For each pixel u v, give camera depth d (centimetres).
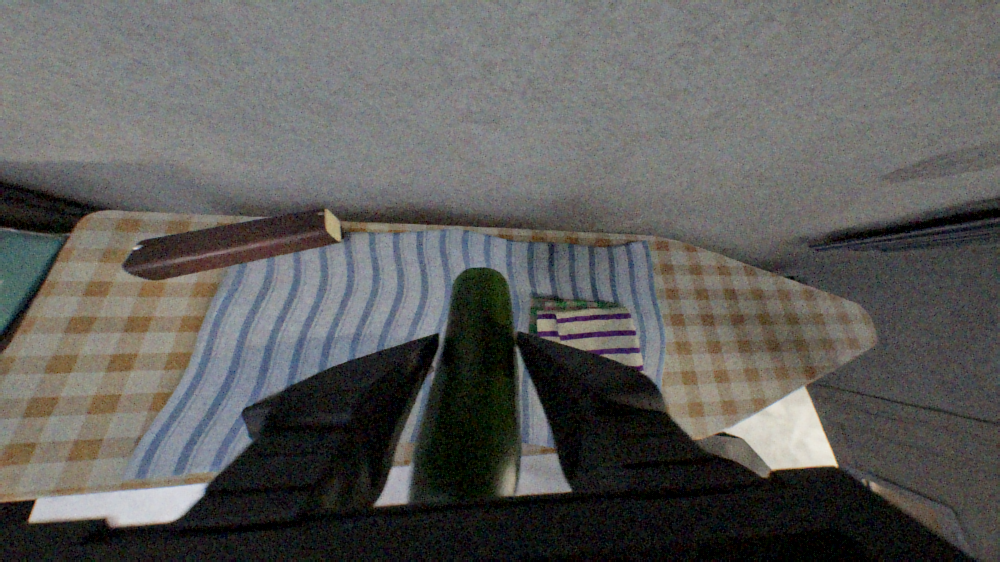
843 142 28.9
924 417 90.1
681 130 27.0
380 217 54.0
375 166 34.1
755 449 36.9
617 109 24.1
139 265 22.5
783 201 45.4
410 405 9.3
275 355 26.2
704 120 25.5
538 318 30.6
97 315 25.1
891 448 98.9
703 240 72.7
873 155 31.4
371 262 30.4
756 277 38.0
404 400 9.1
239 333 26.2
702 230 63.0
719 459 34.8
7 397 22.4
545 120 25.6
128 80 21.1
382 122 25.9
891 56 18.9
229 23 16.8
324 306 28.2
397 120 25.6
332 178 37.4
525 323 30.9
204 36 17.6
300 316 27.6
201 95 22.6
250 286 27.6
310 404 5.6
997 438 77.7
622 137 28.1
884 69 20.0
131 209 49.6
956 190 40.9
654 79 20.9
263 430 5.3
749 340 34.7
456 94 22.4
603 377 6.6
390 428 8.0
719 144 29.3
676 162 33.0
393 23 16.8
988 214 51.7
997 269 79.8
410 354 9.0
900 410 95.0
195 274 27.4
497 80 21.0
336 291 28.8
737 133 27.4
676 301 34.9
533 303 31.5
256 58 19.2
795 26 16.9
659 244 37.3
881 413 100.0
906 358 95.5
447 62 19.5
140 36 17.6
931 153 31.0
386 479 7.5
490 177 37.0
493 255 32.8
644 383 6.4
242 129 26.9
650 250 36.7
